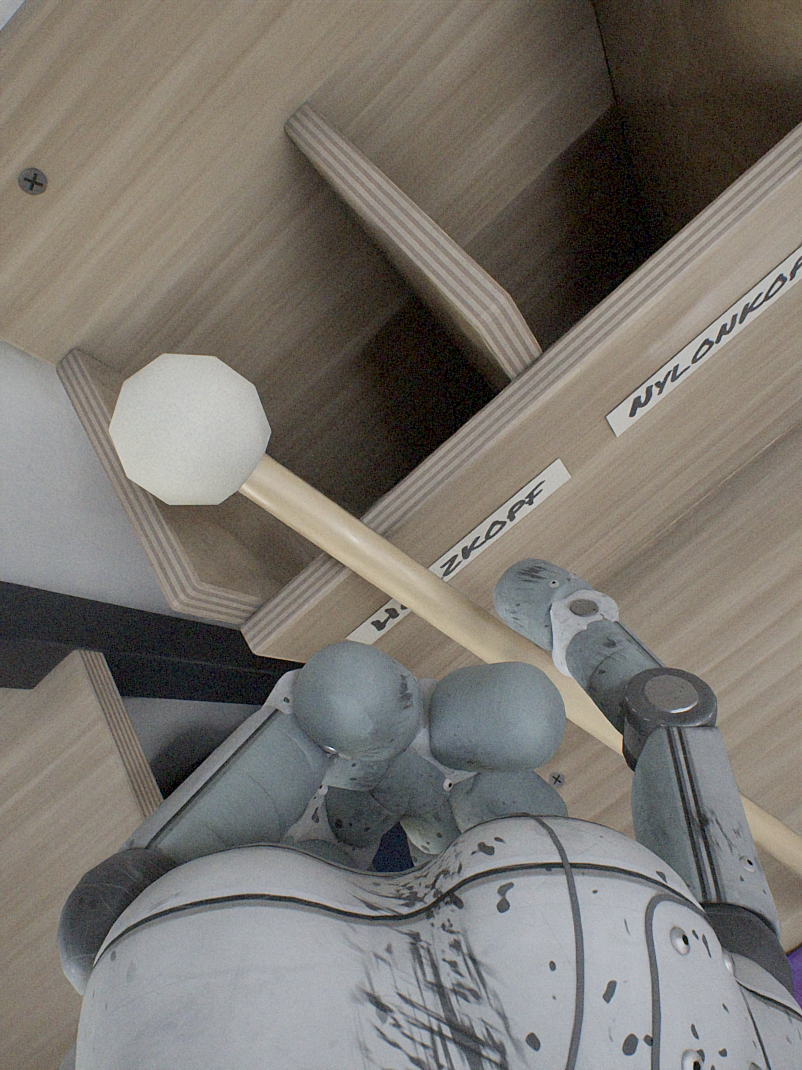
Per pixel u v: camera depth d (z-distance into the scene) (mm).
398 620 268
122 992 76
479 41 256
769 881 322
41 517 330
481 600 301
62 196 220
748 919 109
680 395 256
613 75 295
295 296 296
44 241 227
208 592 211
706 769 132
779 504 358
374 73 244
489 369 271
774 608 348
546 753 134
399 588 211
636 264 407
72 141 211
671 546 375
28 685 349
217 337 290
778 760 332
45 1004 303
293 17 218
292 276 288
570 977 70
